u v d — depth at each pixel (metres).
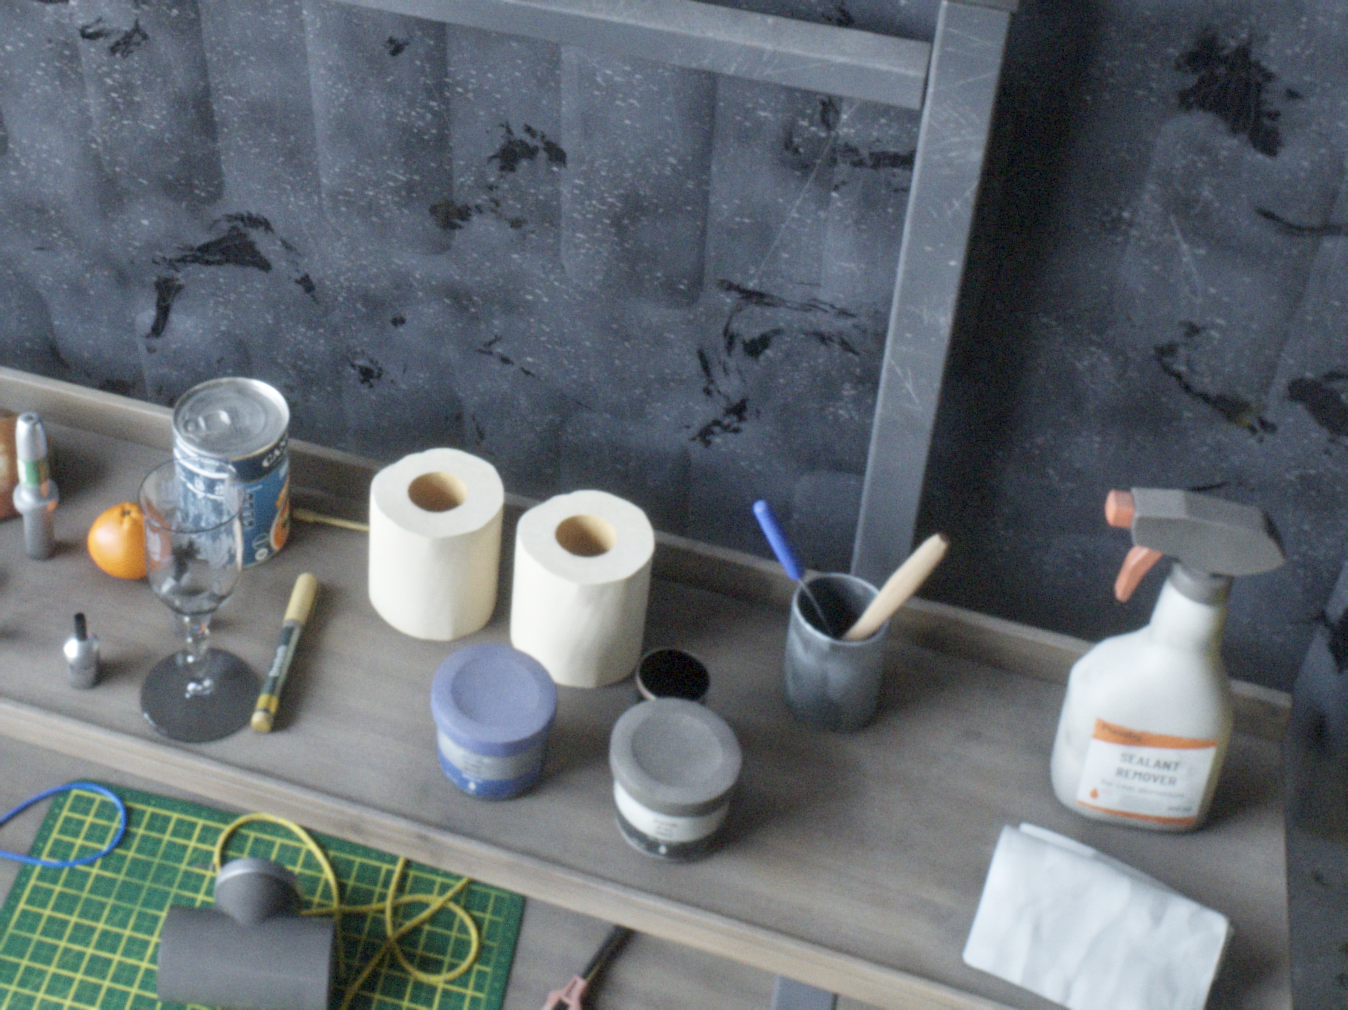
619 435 1.631
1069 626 1.598
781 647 1.560
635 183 1.443
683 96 1.376
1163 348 1.380
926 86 1.239
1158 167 1.286
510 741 1.403
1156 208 1.306
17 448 1.659
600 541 1.540
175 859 1.964
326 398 1.735
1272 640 1.536
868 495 1.493
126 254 1.698
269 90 1.512
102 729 1.479
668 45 1.282
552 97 1.422
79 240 1.707
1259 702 1.484
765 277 1.467
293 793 1.435
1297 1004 1.830
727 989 1.860
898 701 1.518
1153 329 1.372
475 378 1.651
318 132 1.523
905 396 1.413
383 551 1.549
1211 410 1.402
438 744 1.457
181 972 1.800
